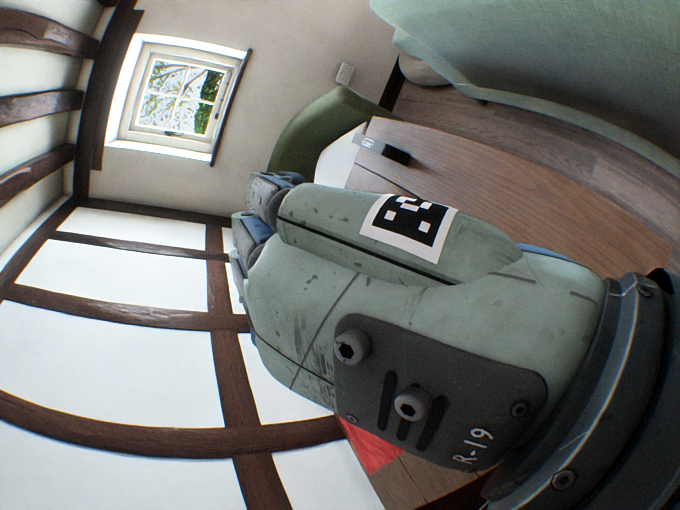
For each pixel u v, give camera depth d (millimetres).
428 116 1432
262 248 70
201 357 740
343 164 1160
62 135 881
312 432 650
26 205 676
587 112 455
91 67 804
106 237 995
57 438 268
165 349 698
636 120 267
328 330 51
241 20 1062
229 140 1462
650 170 379
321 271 54
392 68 1557
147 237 1159
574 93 424
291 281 56
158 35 911
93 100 926
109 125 1087
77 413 365
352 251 50
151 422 479
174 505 321
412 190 551
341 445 640
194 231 1399
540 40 323
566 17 190
